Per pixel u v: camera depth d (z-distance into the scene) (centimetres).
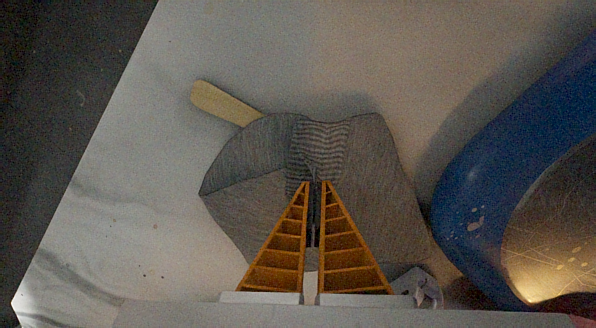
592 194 13.9
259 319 8.5
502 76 14.3
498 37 13.7
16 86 106.7
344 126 15.5
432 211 16.6
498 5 13.3
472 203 15.2
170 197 20.6
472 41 14.0
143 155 19.7
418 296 17.5
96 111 104.8
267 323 8.3
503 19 13.4
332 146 16.0
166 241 22.3
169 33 16.3
